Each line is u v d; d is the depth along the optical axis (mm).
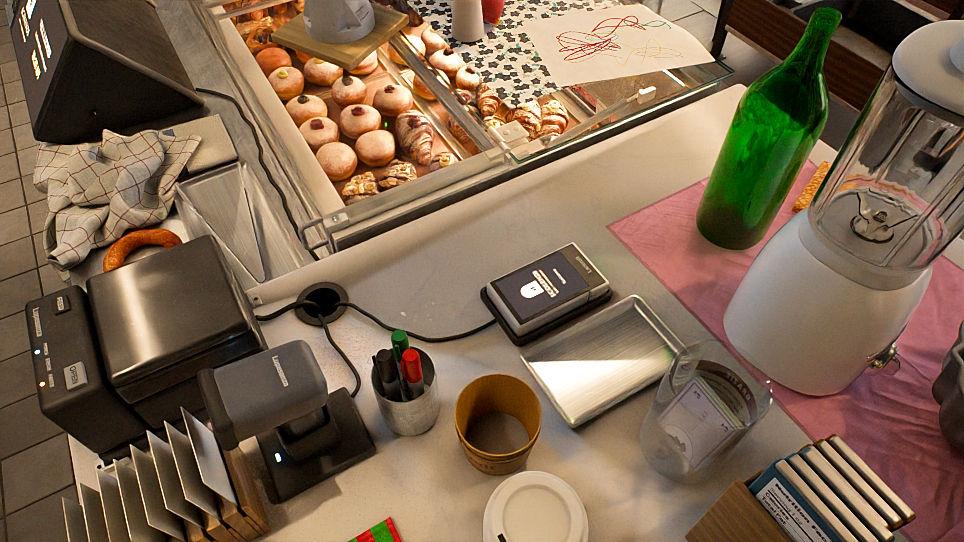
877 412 708
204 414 695
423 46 1574
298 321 792
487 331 779
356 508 648
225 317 631
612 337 768
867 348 637
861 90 2110
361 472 671
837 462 489
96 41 1035
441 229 885
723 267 837
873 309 602
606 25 1175
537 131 1343
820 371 676
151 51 1171
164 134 1108
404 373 616
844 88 2160
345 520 641
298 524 639
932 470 667
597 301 787
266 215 998
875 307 601
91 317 648
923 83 463
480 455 616
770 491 474
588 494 654
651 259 847
